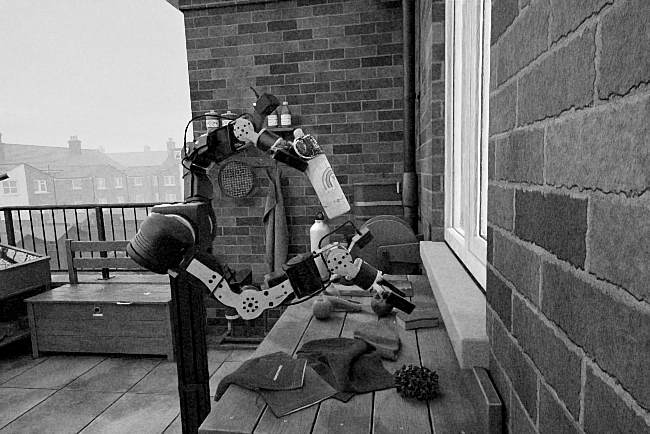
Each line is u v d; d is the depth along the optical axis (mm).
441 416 743
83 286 3343
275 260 3114
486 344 759
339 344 1041
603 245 347
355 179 3055
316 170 1053
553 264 453
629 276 311
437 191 1734
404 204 2400
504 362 658
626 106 311
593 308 366
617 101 323
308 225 3156
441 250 1576
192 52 3121
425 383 790
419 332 1122
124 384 2647
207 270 839
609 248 338
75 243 3412
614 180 329
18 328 3289
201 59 3118
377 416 749
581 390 393
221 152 1145
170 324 2897
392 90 2932
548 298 469
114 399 2474
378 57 2918
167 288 3184
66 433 2166
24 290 3140
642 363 297
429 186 1846
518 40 564
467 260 1232
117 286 3302
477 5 1093
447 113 1645
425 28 1943
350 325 1190
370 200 2605
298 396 818
